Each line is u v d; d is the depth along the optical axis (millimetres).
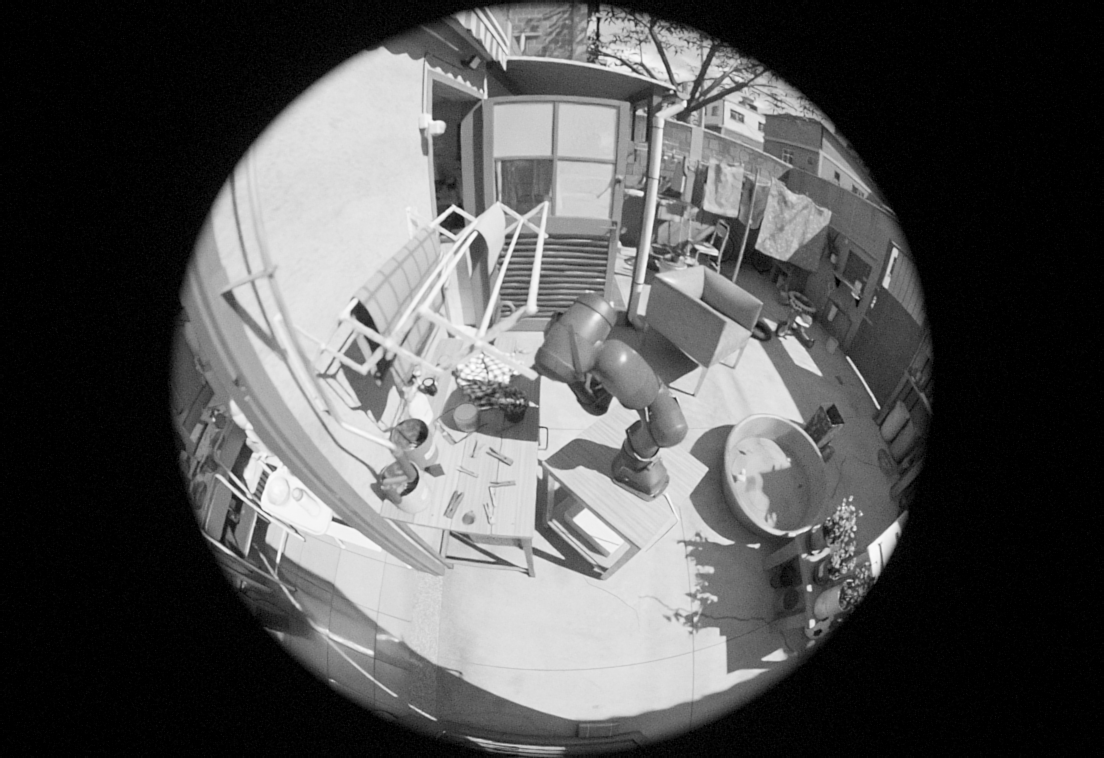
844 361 2806
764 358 2712
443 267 1292
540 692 867
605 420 1255
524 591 1317
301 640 753
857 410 2168
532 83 2069
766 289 4013
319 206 465
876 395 2226
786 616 905
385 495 868
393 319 569
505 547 1498
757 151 3143
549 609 1245
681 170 3411
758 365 2627
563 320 683
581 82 1843
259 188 256
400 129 684
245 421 854
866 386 2459
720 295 2289
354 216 622
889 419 1753
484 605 1241
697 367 2566
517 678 930
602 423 1244
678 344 2261
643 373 685
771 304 3641
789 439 1852
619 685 885
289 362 468
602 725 653
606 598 1287
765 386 2417
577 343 662
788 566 1158
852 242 2337
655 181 1898
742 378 2483
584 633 1141
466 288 2629
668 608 1210
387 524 859
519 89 2435
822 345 3017
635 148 3346
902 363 1702
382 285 529
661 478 991
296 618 863
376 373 612
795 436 1807
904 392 1656
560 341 666
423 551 1141
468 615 1188
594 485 1047
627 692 843
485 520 844
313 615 935
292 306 460
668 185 3944
